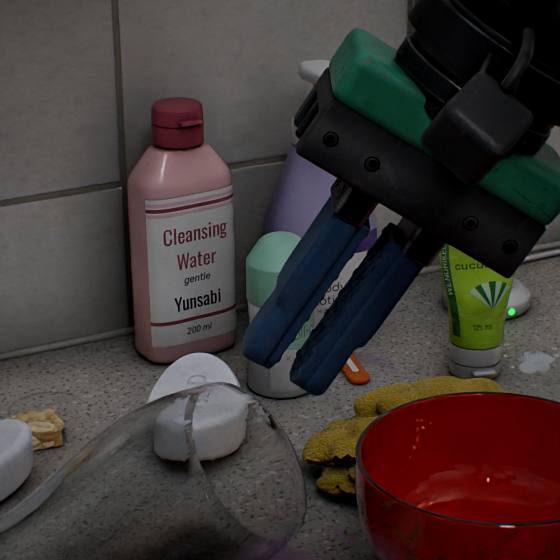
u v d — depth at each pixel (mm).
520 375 901
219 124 948
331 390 885
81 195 921
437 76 424
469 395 716
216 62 932
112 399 877
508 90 378
